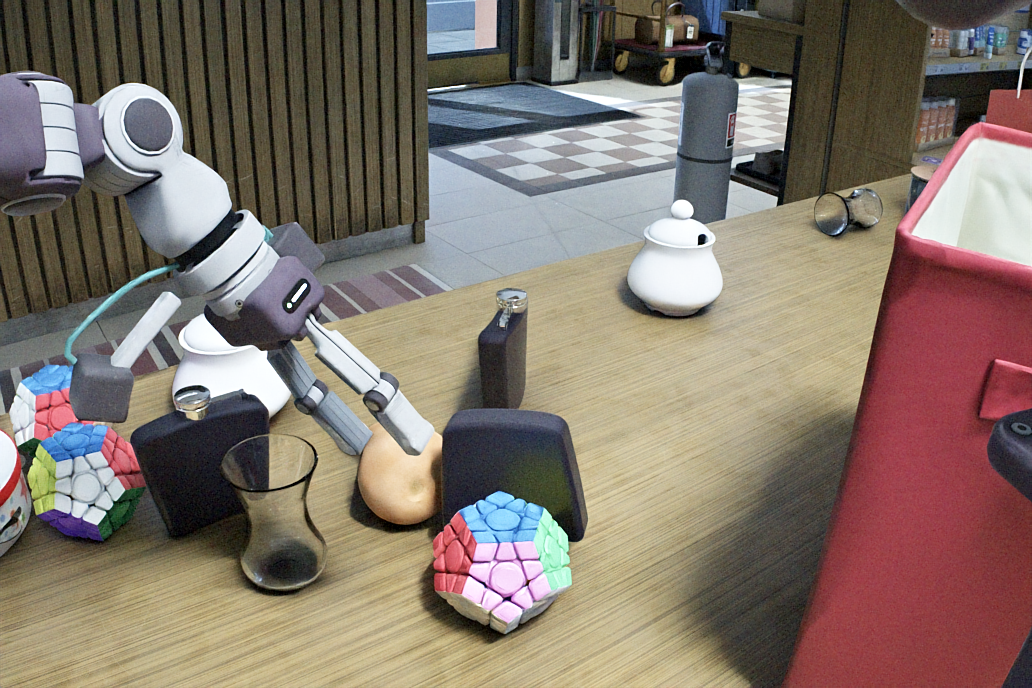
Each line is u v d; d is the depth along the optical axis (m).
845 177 2.851
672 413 0.737
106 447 0.559
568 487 0.536
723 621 0.521
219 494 0.586
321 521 0.602
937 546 0.362
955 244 0.545
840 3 2.648
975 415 0.331
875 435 0.360
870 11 2.582
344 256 3.002
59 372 0.638
